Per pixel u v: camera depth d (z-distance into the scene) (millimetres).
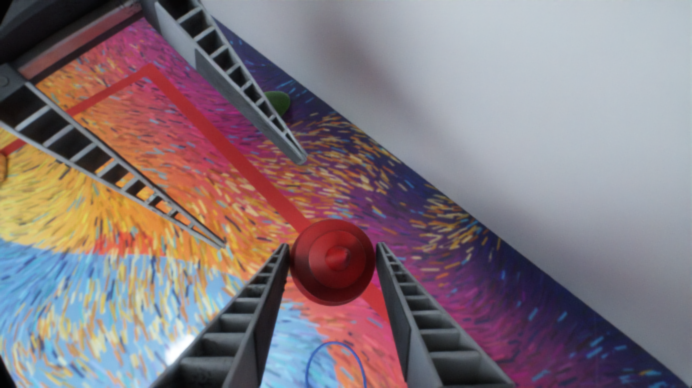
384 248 175
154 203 148
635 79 278
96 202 610
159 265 556
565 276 533
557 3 283
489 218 581
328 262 156
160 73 782
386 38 465
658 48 252
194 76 779
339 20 514
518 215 516
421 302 121
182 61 804
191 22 155
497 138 440
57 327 503
